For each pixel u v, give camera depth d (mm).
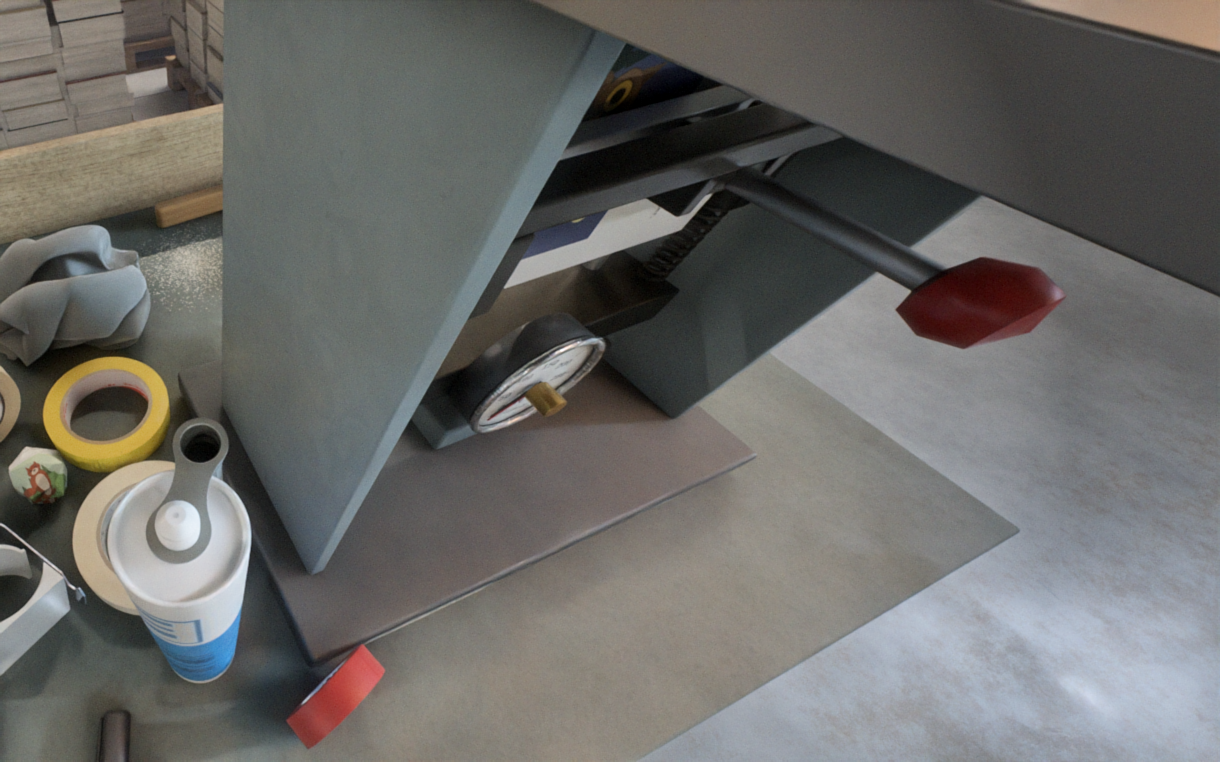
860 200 277
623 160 155
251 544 374
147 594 161
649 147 159
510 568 341
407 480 381
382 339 167
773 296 324
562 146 101
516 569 342
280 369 266
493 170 107
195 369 449
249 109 204
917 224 261
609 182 149
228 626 213
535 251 277
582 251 296
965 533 376
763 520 386
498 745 308
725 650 335
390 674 332
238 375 346
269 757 307
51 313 430
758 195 193
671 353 391
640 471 380
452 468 386
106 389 477
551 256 287
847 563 366
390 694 325
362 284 167
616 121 195
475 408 322
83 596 339
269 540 356
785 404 448
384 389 175
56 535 393
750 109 172
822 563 366
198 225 623
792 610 348
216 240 605
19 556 351
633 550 375
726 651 335
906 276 165
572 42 85
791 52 53
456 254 124
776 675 326
